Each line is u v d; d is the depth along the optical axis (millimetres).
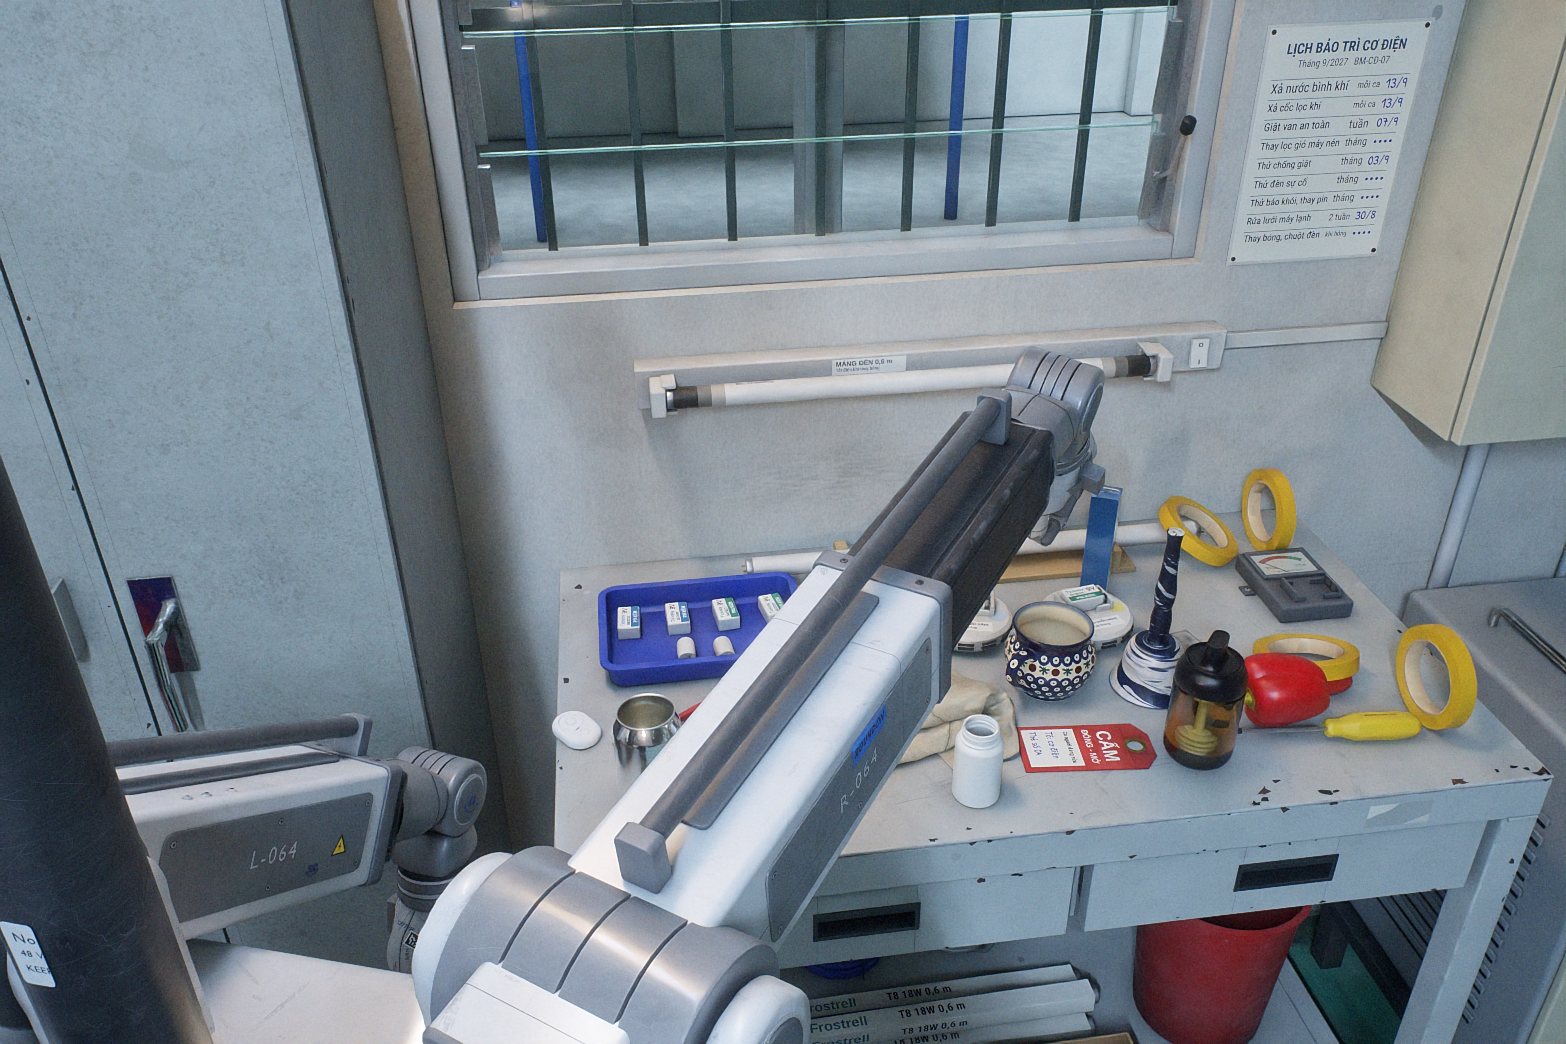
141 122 932
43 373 1014
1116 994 1803
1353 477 1748
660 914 573
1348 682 1389
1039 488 905
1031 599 1564
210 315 1010
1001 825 1229
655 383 1465
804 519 1655
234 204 970
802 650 676
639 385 1486
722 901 581
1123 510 1721
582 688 1421
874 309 1521
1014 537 879
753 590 1558
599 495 1595
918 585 753
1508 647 1670
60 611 1095
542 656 1705
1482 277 1441
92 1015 479
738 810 623
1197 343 1558
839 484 1636
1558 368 1473
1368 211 1547
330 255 999
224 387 1041
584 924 564
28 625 411
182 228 973
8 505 401
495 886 584
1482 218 1434
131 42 905
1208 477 1713
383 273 1201
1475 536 1831
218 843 755
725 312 1496
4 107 915
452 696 1409
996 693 1343
